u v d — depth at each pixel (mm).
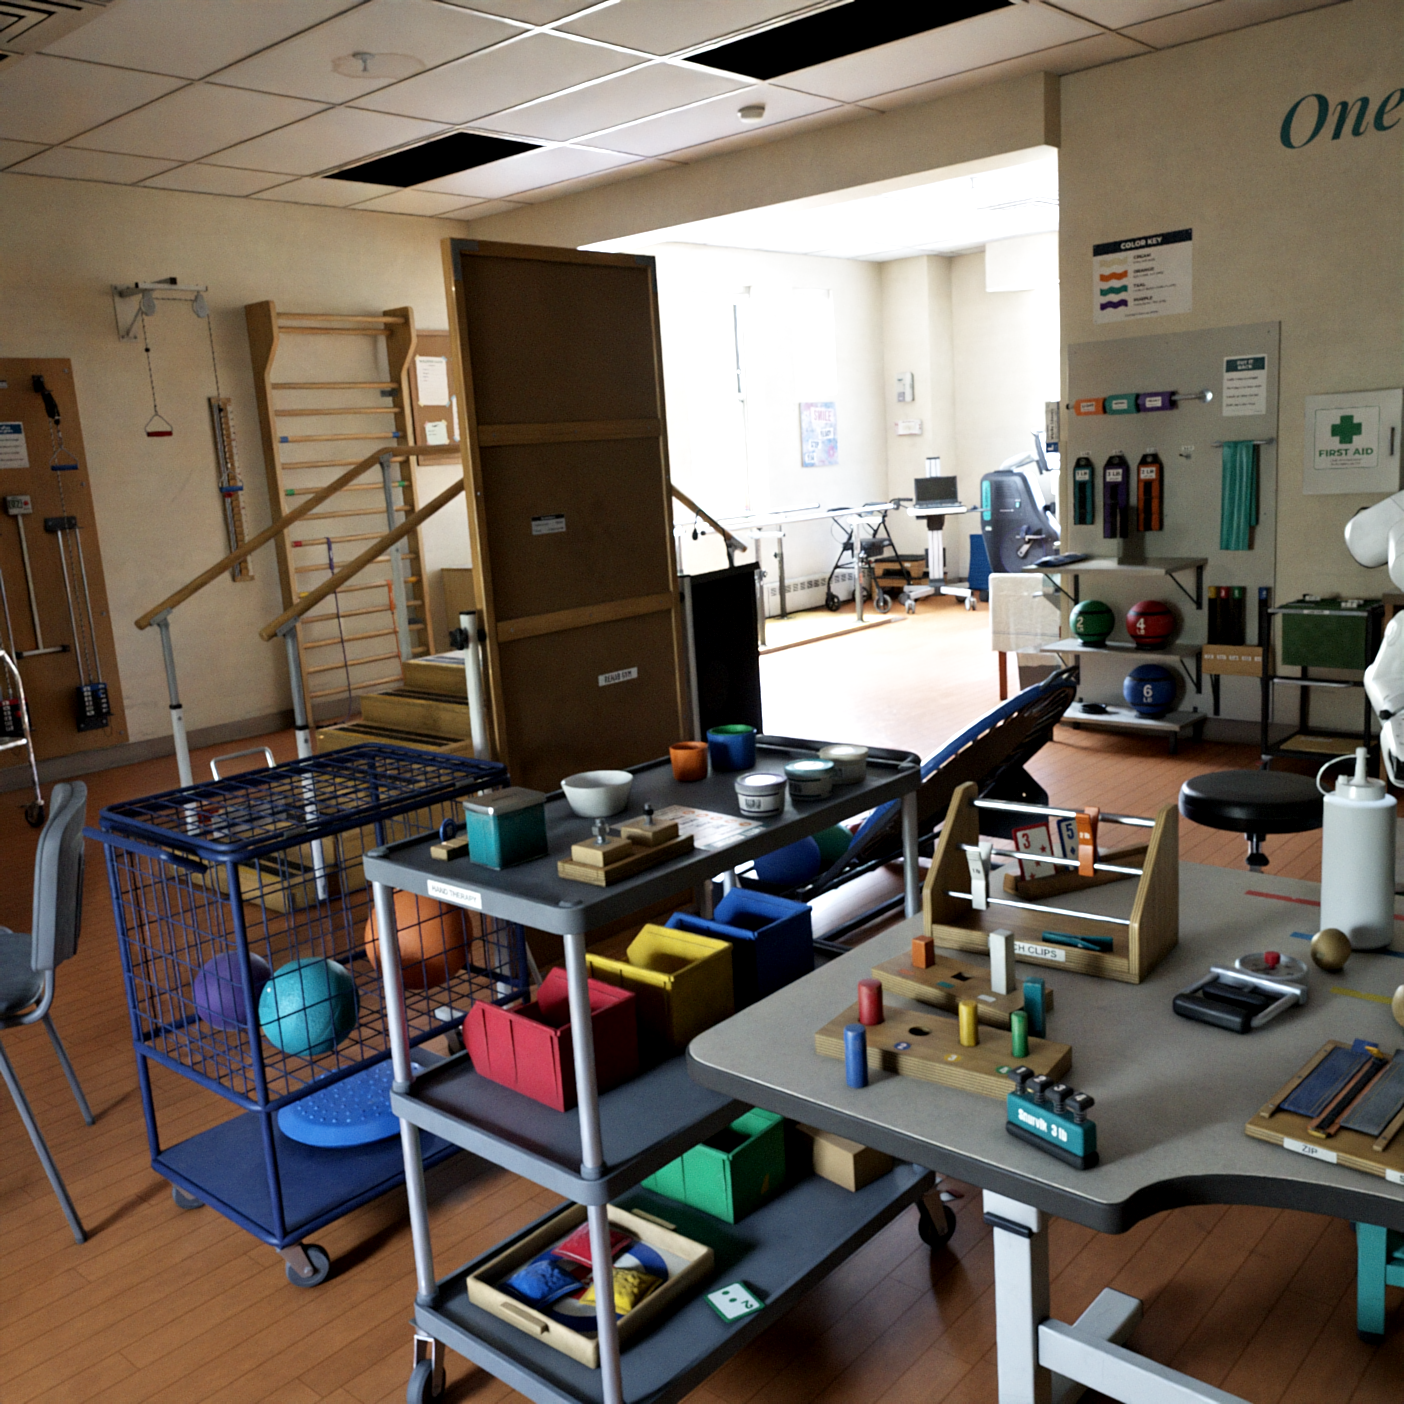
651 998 2037
